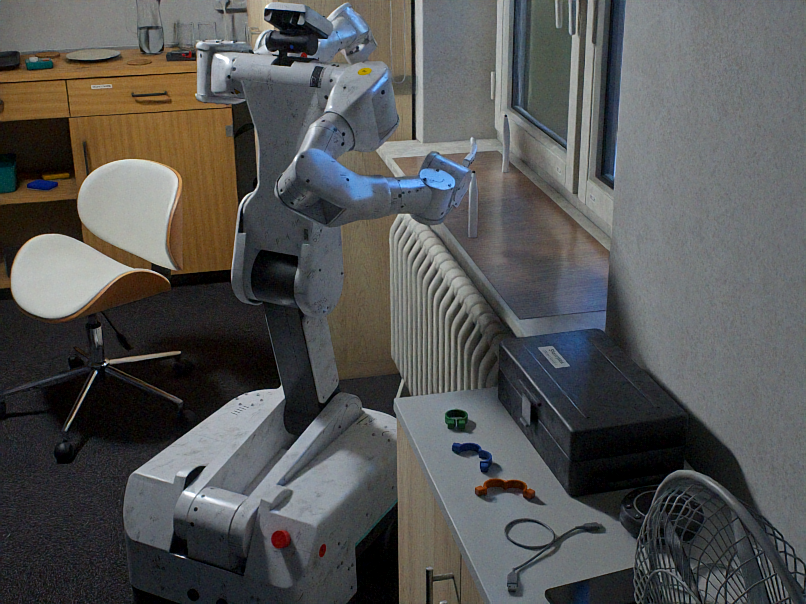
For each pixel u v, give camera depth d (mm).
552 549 1727
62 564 3048
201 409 3818
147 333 4366
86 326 3706
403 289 3437
